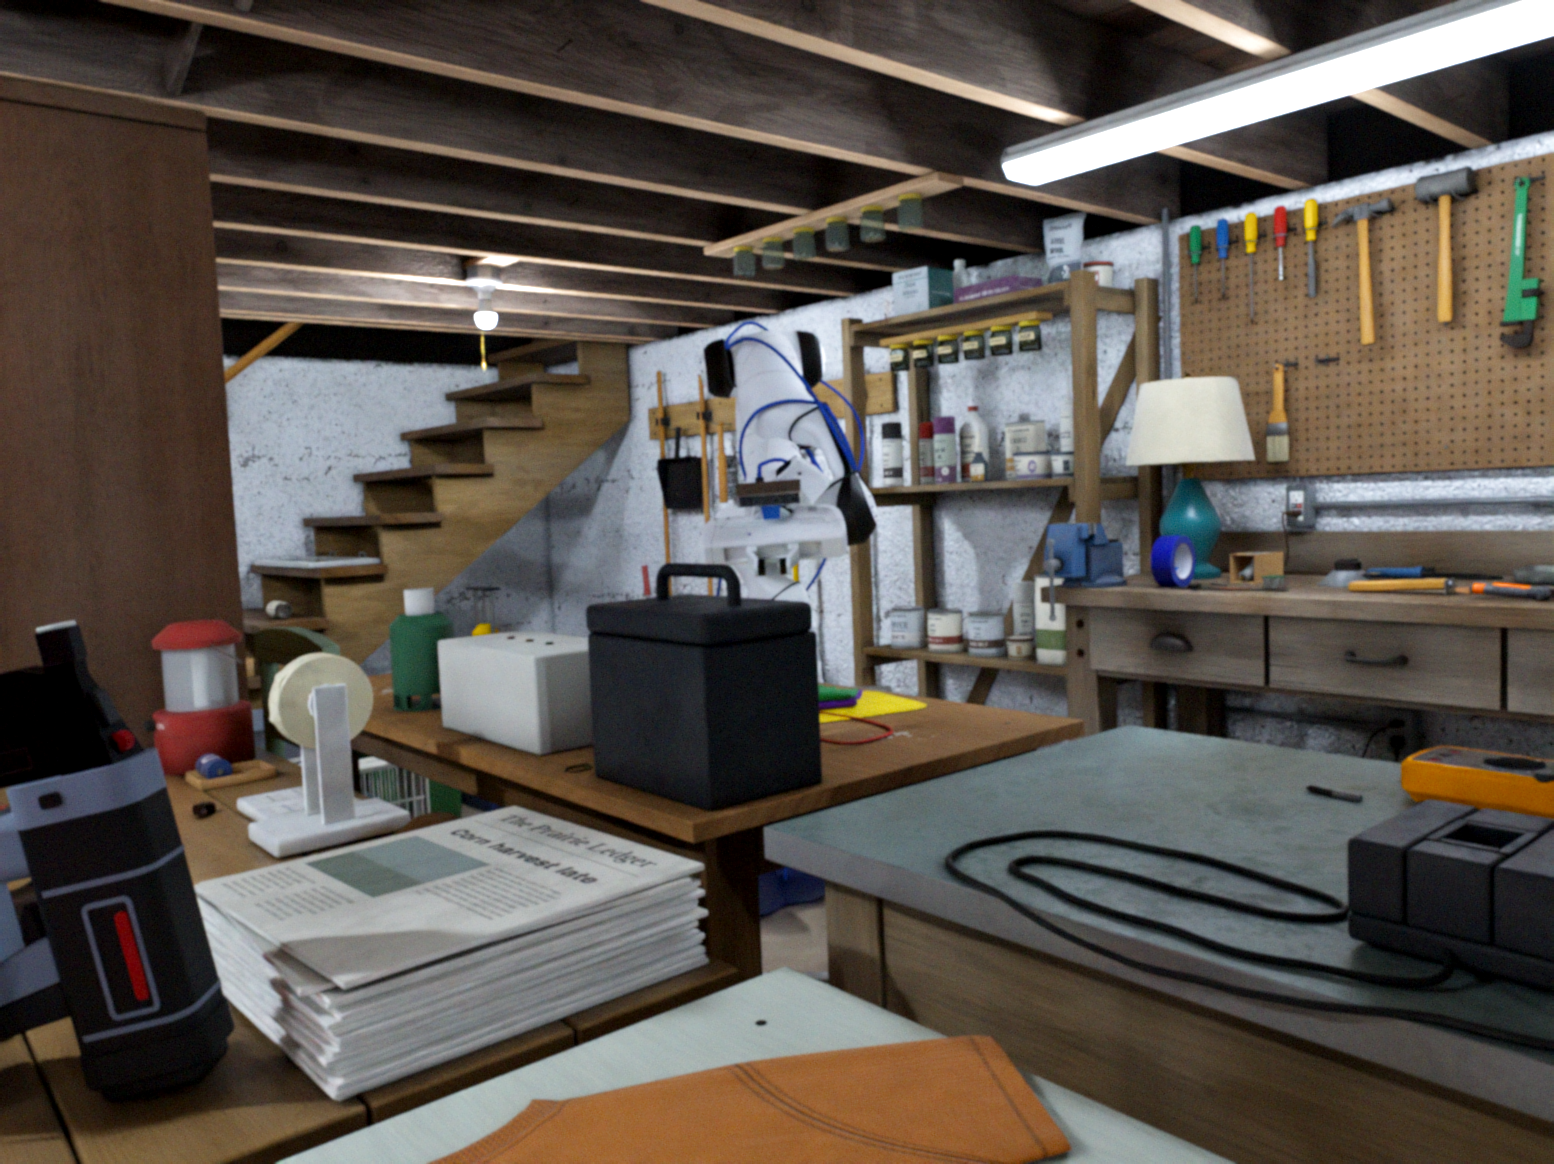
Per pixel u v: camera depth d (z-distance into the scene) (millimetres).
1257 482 3011
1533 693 2011
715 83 2175
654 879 868
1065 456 3087
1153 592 2534
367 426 5317
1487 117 2514
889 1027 734
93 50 1869
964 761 1236
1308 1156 677
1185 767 1126
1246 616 2404
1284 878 804
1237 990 645
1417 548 2698
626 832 1186
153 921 699
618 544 5427
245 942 819
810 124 2330
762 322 4491
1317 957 670
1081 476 2993
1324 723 2899
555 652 1313
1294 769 1101
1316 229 2792
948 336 3337
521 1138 615
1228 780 1071
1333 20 2033
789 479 1607
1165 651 2555
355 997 717
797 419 1797
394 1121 646
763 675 1072
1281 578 2467
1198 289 3062
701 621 1025
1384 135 2808
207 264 1808
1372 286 2726
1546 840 659
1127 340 3271
